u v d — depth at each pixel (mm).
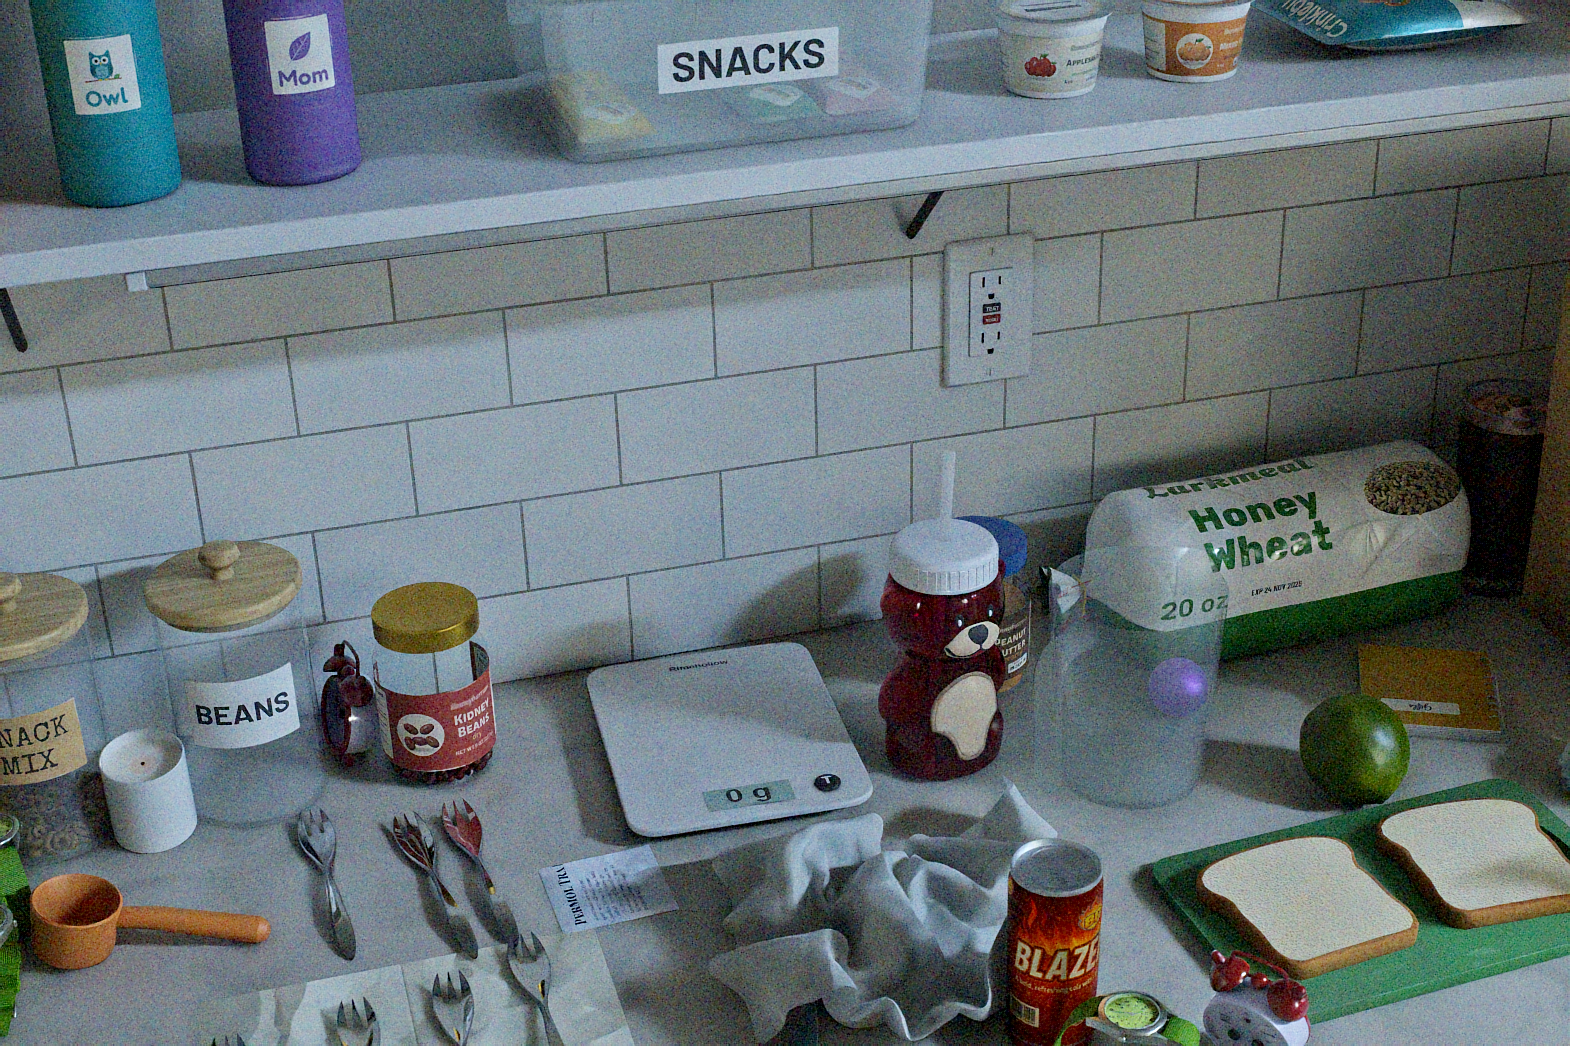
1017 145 1343
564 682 1675
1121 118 1367
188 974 1377
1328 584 1653
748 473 1657
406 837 1502
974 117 1377
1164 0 1415
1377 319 1754
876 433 1672
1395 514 1659
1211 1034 1276
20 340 1444
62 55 1226
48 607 1446
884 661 1690
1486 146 1712
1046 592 1667
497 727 1622
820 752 1548
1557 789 1515
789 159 1313
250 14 1245
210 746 1483
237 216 1249
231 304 1490
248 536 1567
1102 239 1654
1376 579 1668
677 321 1587
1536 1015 1309
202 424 1521
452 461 1585
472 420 1576
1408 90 1405
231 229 1232
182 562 1497
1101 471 1744
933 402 1674
